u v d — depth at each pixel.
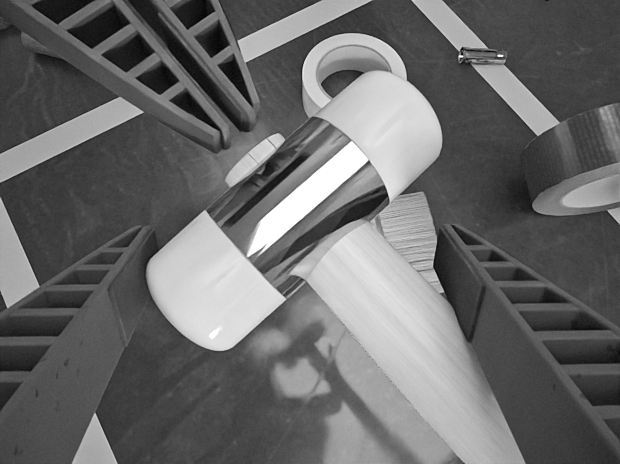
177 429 0.362
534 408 0.077
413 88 0.112
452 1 0.528
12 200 0.431
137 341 0.386
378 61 0.459
